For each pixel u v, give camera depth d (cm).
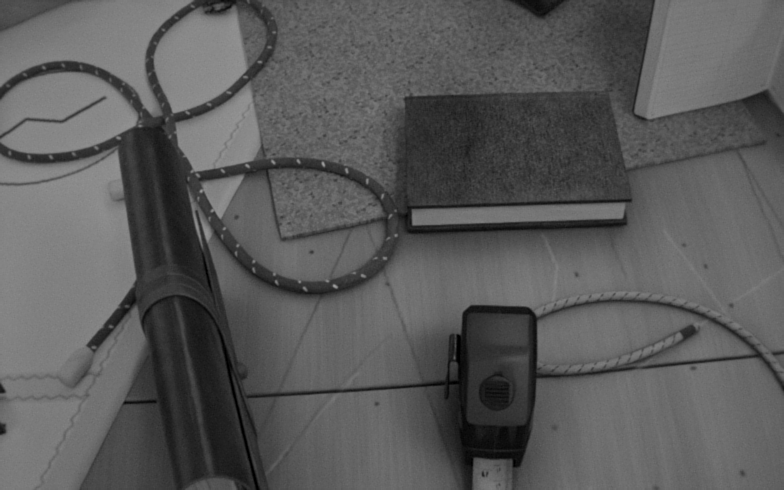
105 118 78.1
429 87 77.9
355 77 79.1
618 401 60.0
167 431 42.4
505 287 65.9
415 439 59.1
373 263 66.6
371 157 73.4
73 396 61.7
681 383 60.5
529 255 67.5
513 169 68.2
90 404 61.3
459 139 70.2
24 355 63.9
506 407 54.1
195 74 80.9
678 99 73.5
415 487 57.1
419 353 62.9
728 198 69.9
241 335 64.3
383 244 68.6
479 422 54.2
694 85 72.7
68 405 61.3
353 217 69.8
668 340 61.9
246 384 62.0
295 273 67.4
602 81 77.7
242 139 75.7
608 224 68.1
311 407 60.8
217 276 64.9
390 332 64.0
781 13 69.3
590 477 56.9
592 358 62.0
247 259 67.3
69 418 60.7
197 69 81.3
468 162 68.8
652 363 61.6
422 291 66.0
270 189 72.3
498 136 70.2
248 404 55.9
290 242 69.1
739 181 70.9
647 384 60.6
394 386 61.7
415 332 63.9
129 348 64.0
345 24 83.5
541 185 67.1
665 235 68.0
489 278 66.4
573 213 67.7
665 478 56.5
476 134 70.5
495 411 54.1
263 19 84.5
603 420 59.2
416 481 57.3
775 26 70.2
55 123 78.1
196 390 43.0
